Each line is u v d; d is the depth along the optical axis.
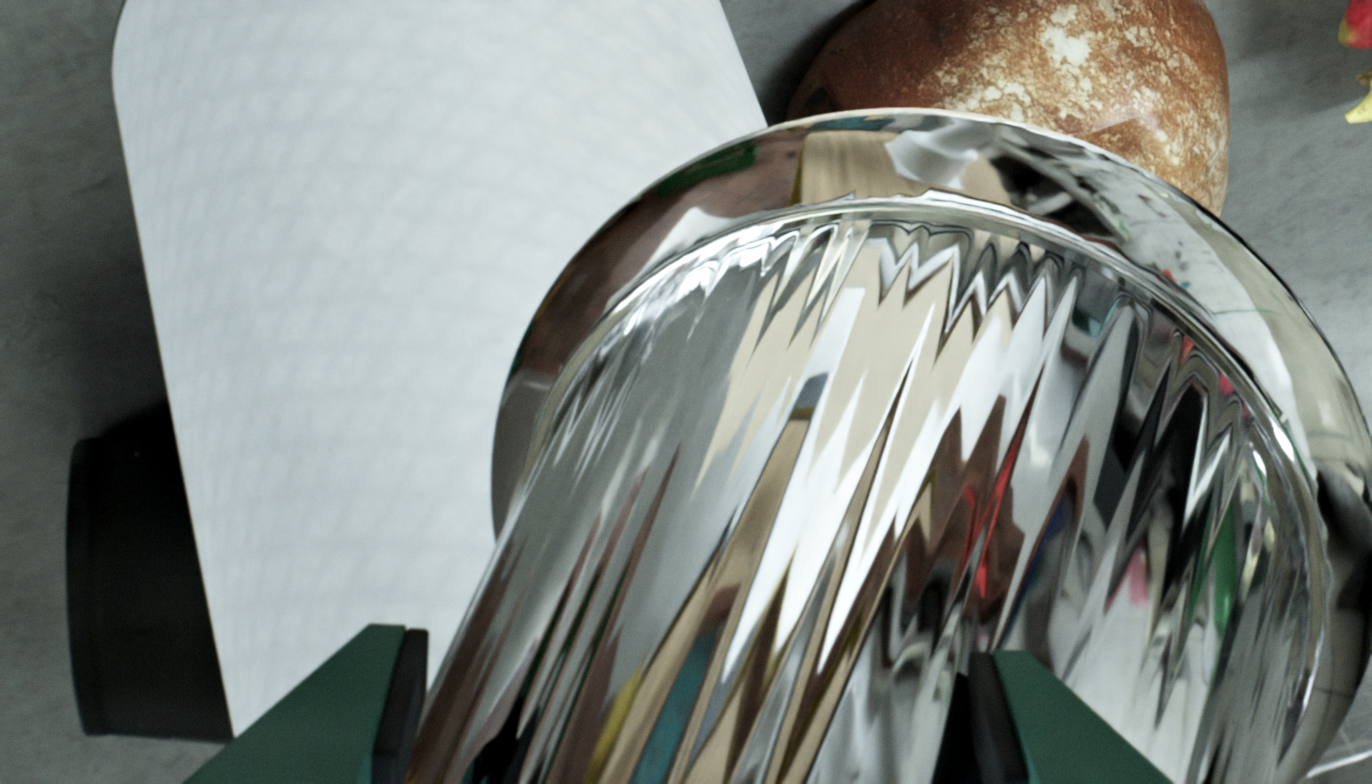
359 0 0.598
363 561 0.516
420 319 0.543
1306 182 0.804
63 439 0.718
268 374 0.553
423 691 0.272
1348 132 0.796
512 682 0.283
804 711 0.271
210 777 0.229
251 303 0.564
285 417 0.544
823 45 0.715
